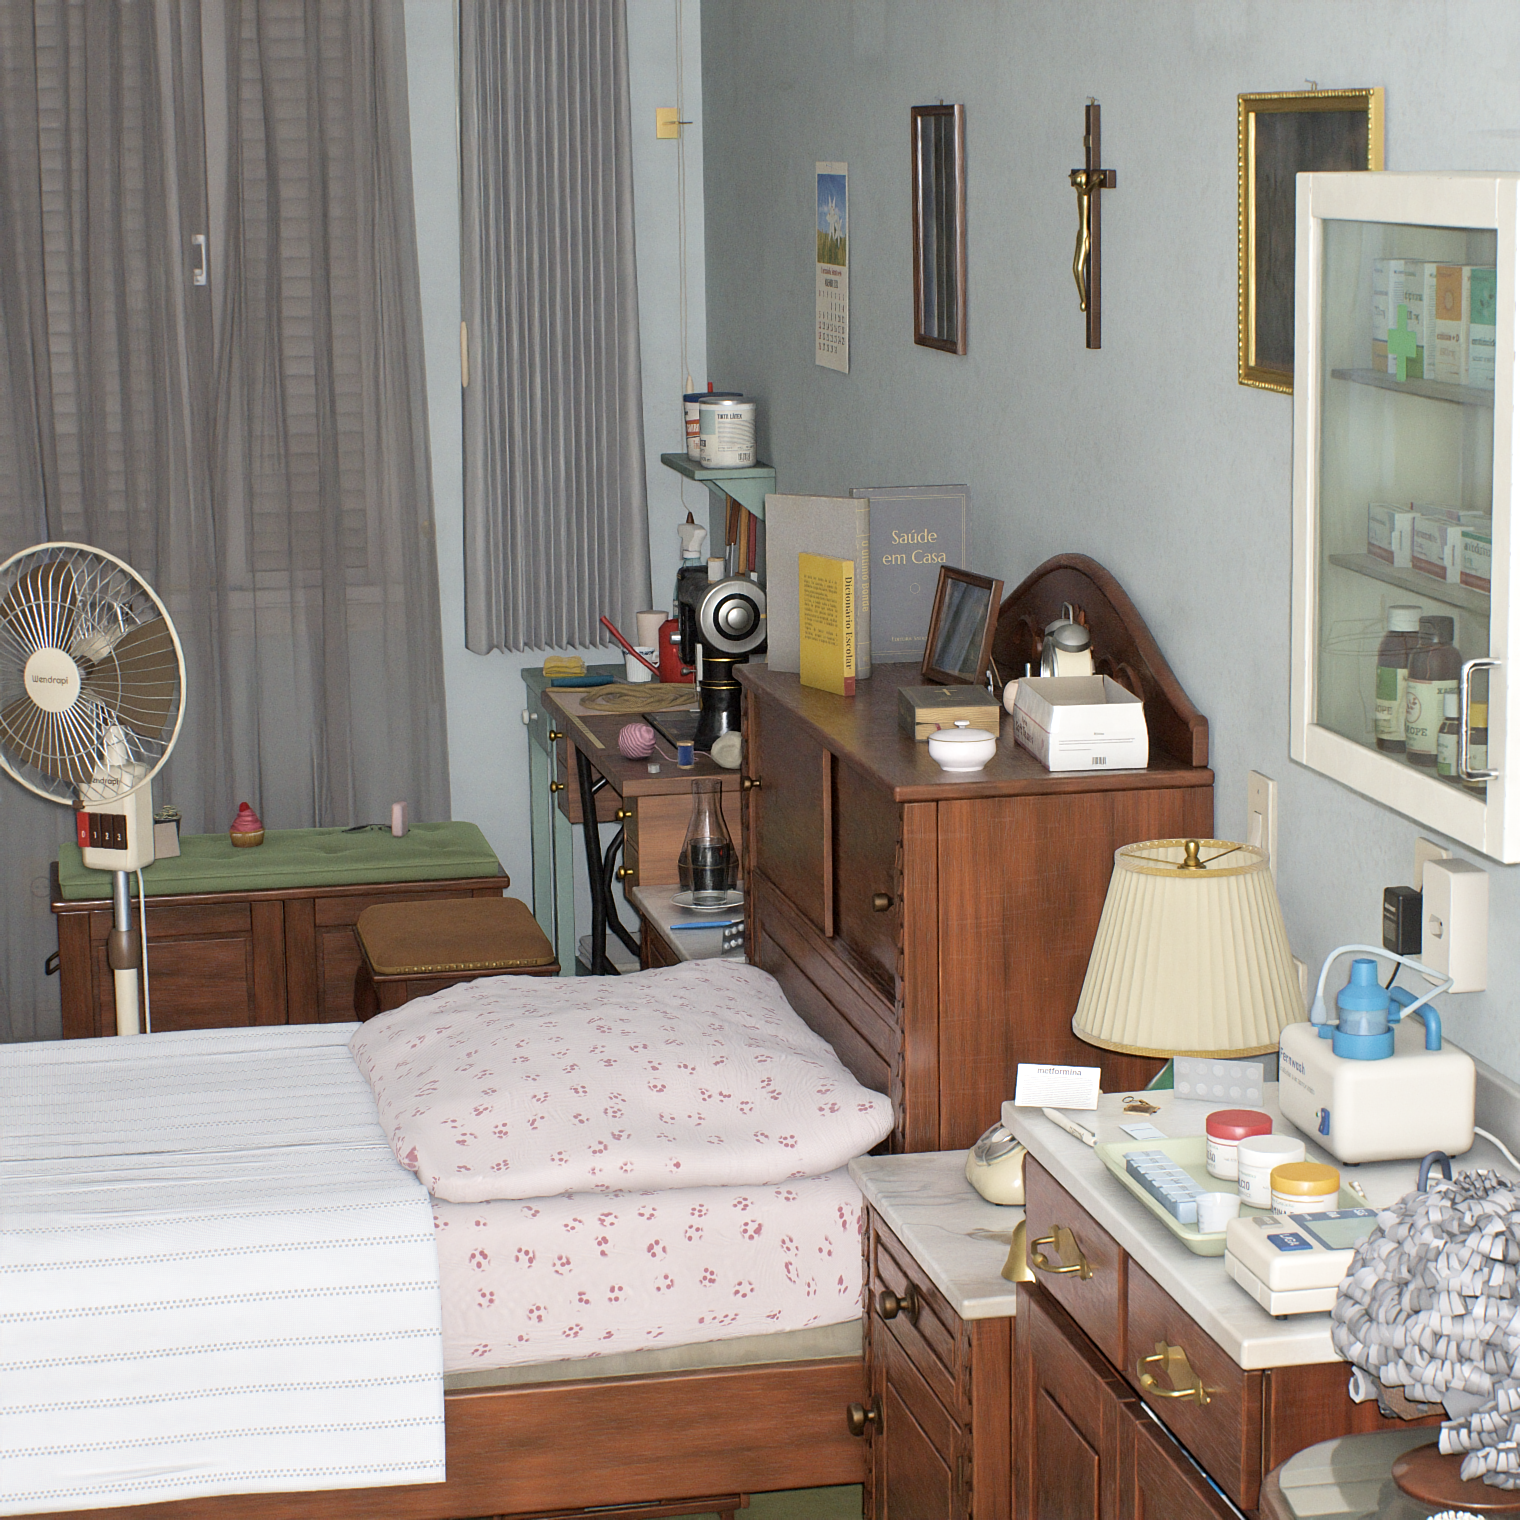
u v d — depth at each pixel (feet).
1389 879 11.538
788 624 15.656
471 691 23.128
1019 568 15.802
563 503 22.698
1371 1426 9.087
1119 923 11.720
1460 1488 8.299
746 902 16.061
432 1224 12.927
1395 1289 8.191
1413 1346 8.120
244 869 20.712
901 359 17.791
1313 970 12.293
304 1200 13.023
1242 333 12.577
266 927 20.807
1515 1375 8.076
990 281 16.042
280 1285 12.723
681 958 16.468
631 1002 14.537
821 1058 14.135
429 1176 13.132
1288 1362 8.956
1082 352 14.671
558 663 21.744
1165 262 13.524
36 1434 12.619
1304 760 10.677
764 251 21.034
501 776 23.262
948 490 15.847
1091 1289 10.417
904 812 12.990
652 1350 13.261
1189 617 13.454
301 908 20.829
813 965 14.742
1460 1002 10.993
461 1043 14.246
